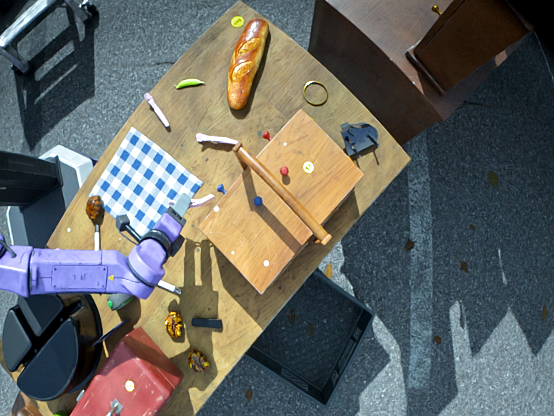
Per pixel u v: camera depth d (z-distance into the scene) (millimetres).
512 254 1573
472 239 1579
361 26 687
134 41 1373
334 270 1687
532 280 1596
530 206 1480
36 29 1304
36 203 1411
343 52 887
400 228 1604
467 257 1608
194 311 1032
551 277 1575
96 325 1043
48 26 1305
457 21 456
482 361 1750
